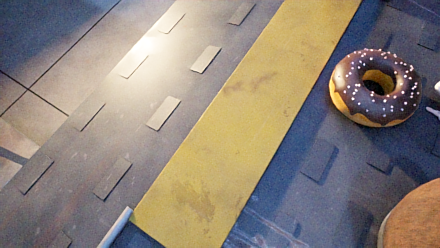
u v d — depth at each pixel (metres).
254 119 0.358
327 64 0.398
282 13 0.432
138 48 0.473
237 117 0.360
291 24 0.422
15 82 1.290
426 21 0.425
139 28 1.404
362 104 0.327
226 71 0.398
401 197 0.320
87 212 0.329
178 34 0.466
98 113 0.414
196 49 0.434
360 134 0.353
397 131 0.353
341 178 0.331
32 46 1.376
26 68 1.321
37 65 1.327
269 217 0.315
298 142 0.351
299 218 0.313
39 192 0.364
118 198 0.329
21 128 1.192
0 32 1.420
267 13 0.441
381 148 0.343
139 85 0.423
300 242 0.303
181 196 0.321
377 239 0.302
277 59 0.396
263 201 0.322
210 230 0.305
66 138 0.403
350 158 0.340
